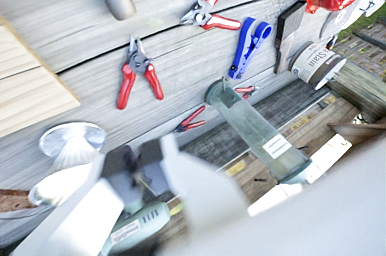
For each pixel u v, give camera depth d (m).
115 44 0.178
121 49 0.187
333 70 0.413
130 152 0.062
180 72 0.268
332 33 0.468
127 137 0.324
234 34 0.266
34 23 0.125
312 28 0.393
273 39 0.339
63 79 0.174
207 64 0.289
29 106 0.158
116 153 0.057
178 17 0.193
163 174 0.054
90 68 0.182
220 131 0.533
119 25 0.165
